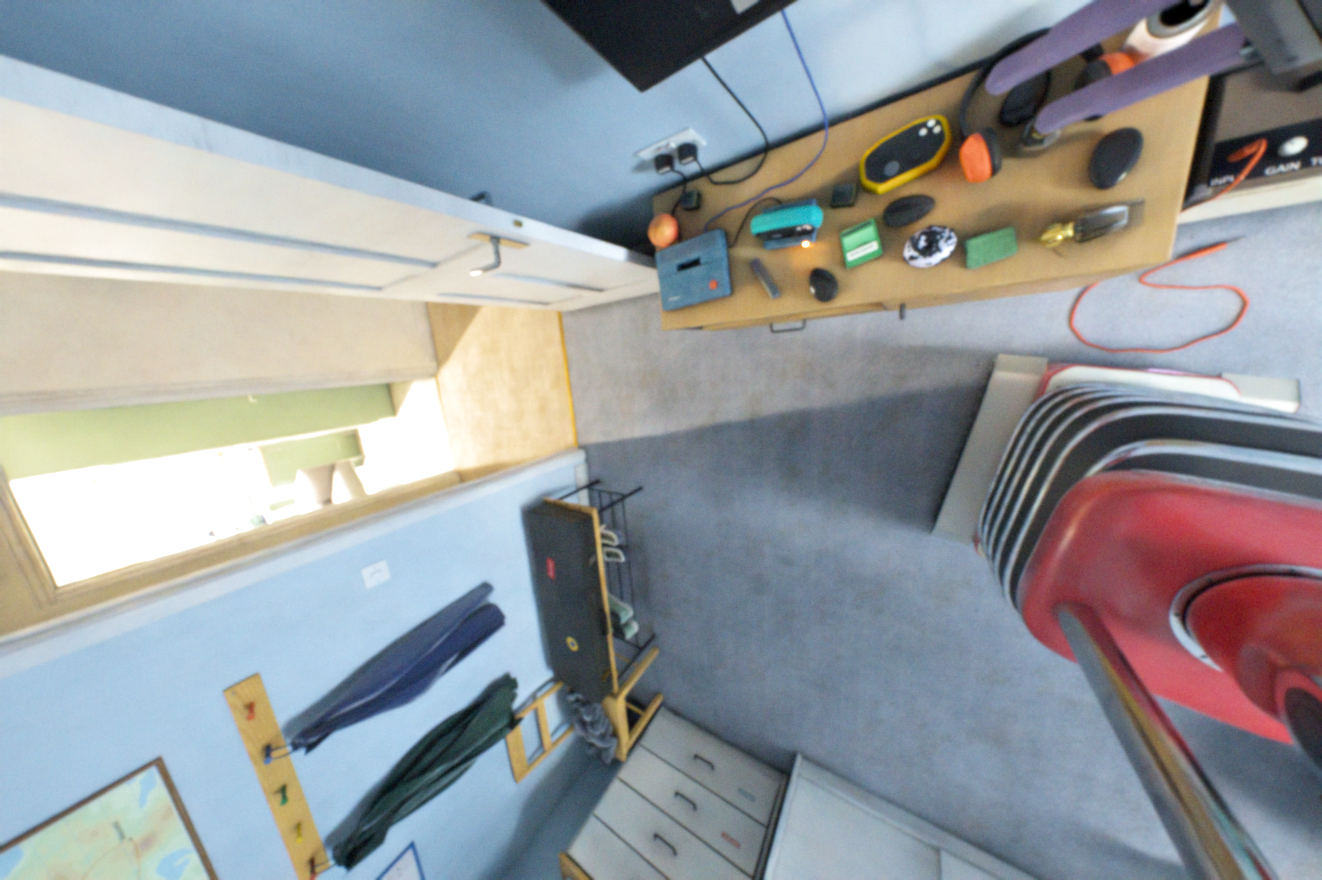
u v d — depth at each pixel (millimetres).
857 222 841
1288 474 533
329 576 1314
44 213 593
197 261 896
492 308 2530
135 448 2533
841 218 857
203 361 2080
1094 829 1290
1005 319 1132
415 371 2975
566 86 682
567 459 2208
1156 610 526
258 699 1169
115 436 2465
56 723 895
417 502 1583
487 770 1895
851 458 1464
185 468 5205
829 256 887
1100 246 653
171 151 470
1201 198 722
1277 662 404
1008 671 1328
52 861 895
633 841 1760
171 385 1985
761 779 1968
